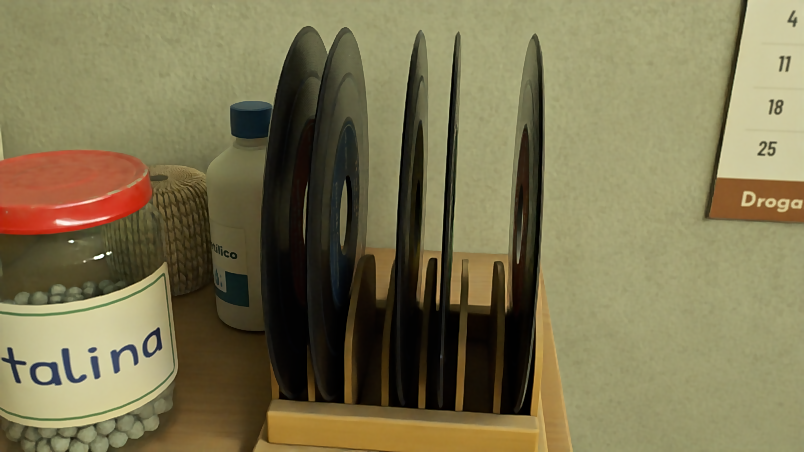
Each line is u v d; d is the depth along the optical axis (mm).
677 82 530
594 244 579
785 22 505
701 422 629
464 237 586
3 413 351
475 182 569
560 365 620
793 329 592
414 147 337
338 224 358
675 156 549
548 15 520
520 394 326
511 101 544
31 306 323
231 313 470
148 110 568
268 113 443
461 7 523
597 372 620
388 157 567
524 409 389
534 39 342
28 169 355
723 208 556
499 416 358
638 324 601
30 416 344
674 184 557
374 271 433
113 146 581
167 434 383
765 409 620
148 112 569
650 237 573
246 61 549
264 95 557
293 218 342
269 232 302
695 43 519
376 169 571
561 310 602
